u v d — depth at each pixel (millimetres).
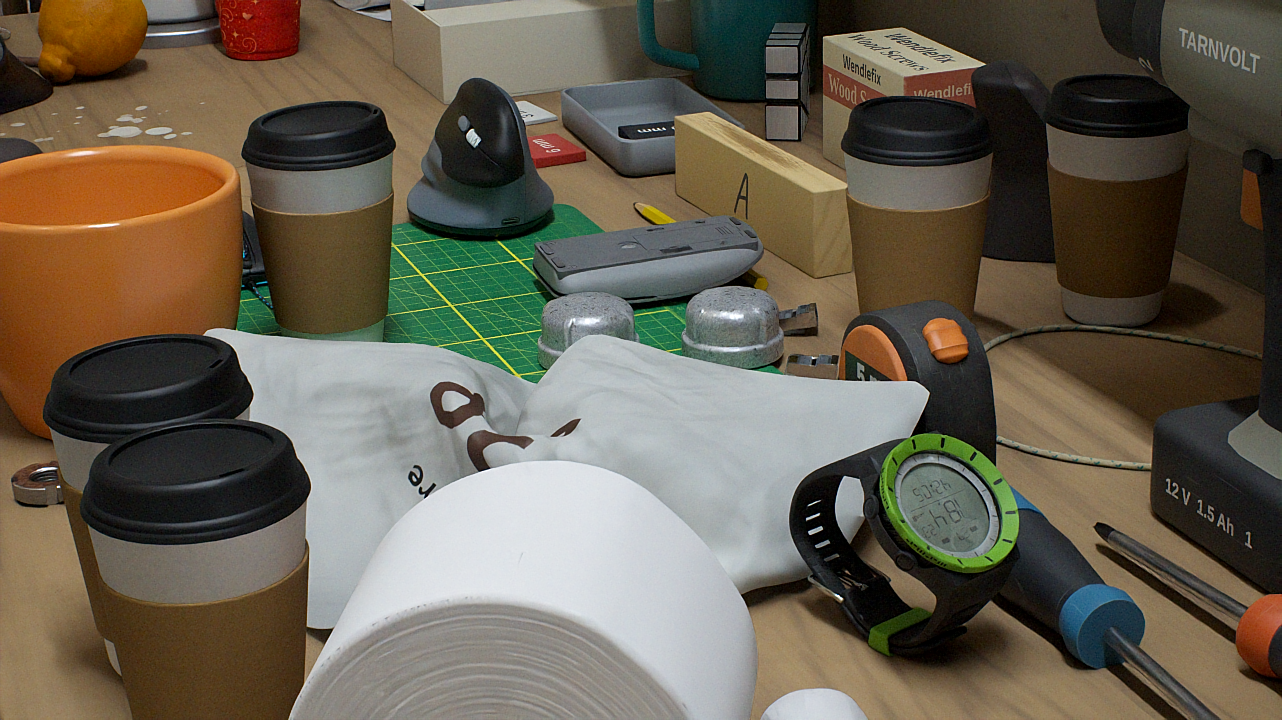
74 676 794
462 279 1156
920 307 912
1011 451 948
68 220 1038
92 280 937
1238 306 1099
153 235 940
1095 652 776
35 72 1545
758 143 1217
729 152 1216
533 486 640
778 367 1043
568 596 585
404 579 604
